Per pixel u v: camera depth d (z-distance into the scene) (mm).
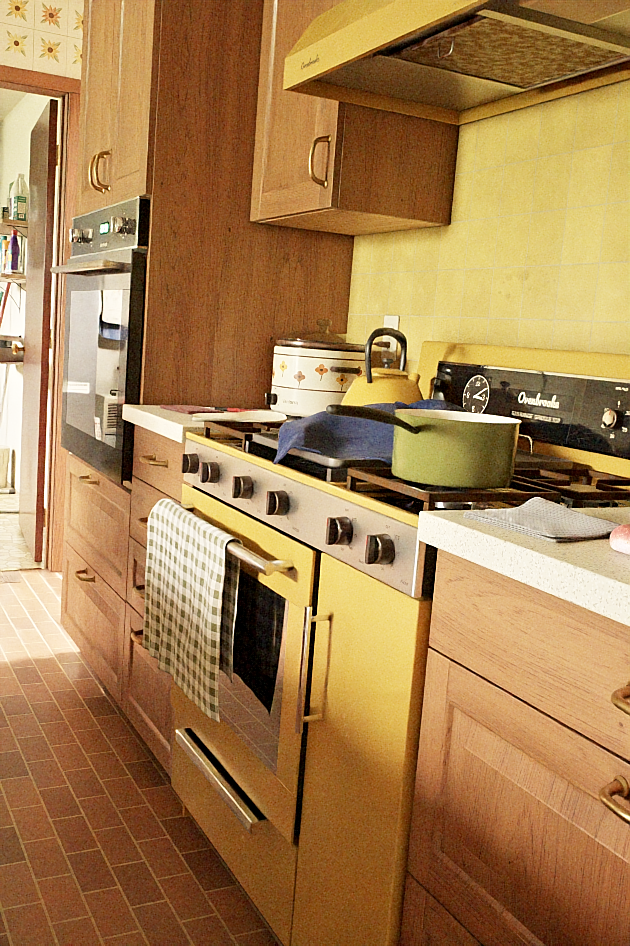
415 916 1273
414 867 1275
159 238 2396
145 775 2405
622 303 1746
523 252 1995
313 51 1865
